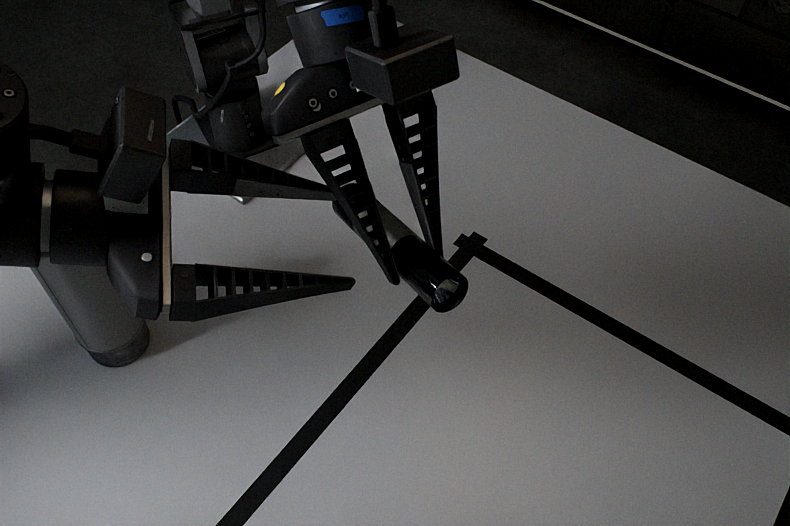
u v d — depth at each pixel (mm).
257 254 824
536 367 746
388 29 359
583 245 839
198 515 653
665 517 659
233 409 713
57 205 393
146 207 411
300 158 912
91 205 400
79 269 604
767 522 658
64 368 736
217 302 415
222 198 871
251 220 852
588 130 950
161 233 421
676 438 704
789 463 691
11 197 371
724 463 690
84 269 608
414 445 695
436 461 686
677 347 763
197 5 746
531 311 786
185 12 771
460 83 1000
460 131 945
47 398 717
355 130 943
